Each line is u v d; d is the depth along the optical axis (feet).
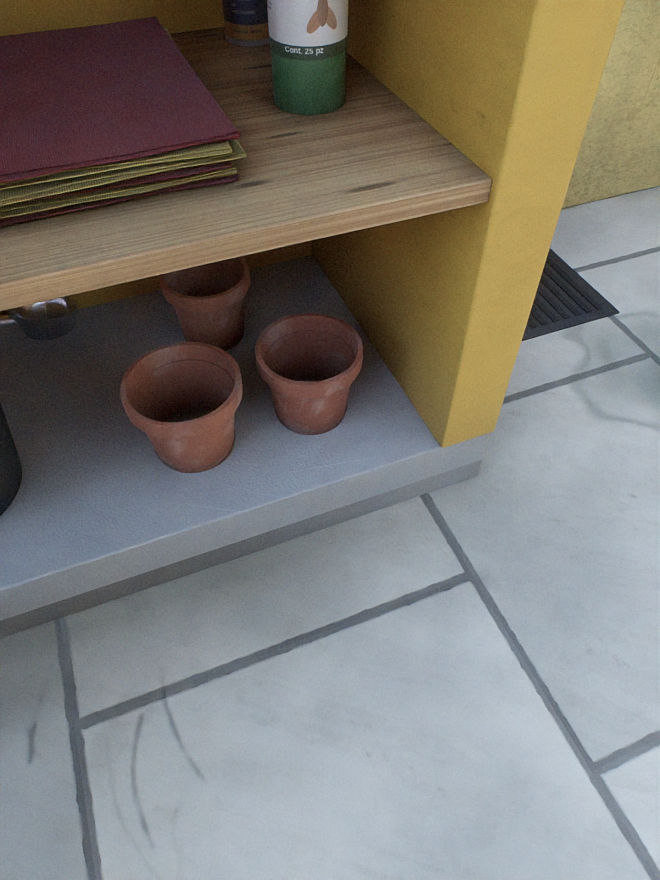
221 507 2.486
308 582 2.640
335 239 3.152
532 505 2.892
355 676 2.387
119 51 2.082
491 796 2.125
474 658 2.432
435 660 2.427
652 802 2.115
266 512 2.539
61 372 2.973
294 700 2.328
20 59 2.030
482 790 2.137
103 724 2.269
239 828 2.062
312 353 2.810
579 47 1.566
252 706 2.314
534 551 2.737
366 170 1.819
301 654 2.441
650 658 2.432
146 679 2.375
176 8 2.501
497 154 1.744
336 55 1.953
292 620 2.531
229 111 2.075
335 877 1.977
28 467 2.608
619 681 2.375
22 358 3.034
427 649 2.455
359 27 2.280
